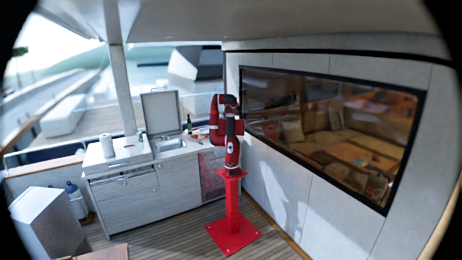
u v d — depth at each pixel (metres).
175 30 1.184
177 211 2.541
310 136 3.840
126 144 2.306
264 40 2.036
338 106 4.210
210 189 2.694
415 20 0.590
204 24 0.977
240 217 2.568
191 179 2.482
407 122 3.240
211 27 1.109
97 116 5.318
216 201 2.872
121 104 2.501
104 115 5.385
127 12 0.639
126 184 2.114
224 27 1.124
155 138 2.699
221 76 5.163
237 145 1.961
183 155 2.303
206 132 2.866
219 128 1.928
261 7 0.606
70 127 4.102
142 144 2.300
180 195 2.483
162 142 2.607
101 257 1.269
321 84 6.989
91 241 2.186
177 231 2.382
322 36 1.442
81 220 2.432
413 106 4.519
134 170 2.109
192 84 5.086
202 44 4.653
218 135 1.992
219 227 2.423
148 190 2.259
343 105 4.369
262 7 0.606
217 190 2.741
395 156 3.028
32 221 1.335
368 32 1.144
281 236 2.291
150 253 2.089
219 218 2.574
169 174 2.319
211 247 2.175
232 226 2.270
